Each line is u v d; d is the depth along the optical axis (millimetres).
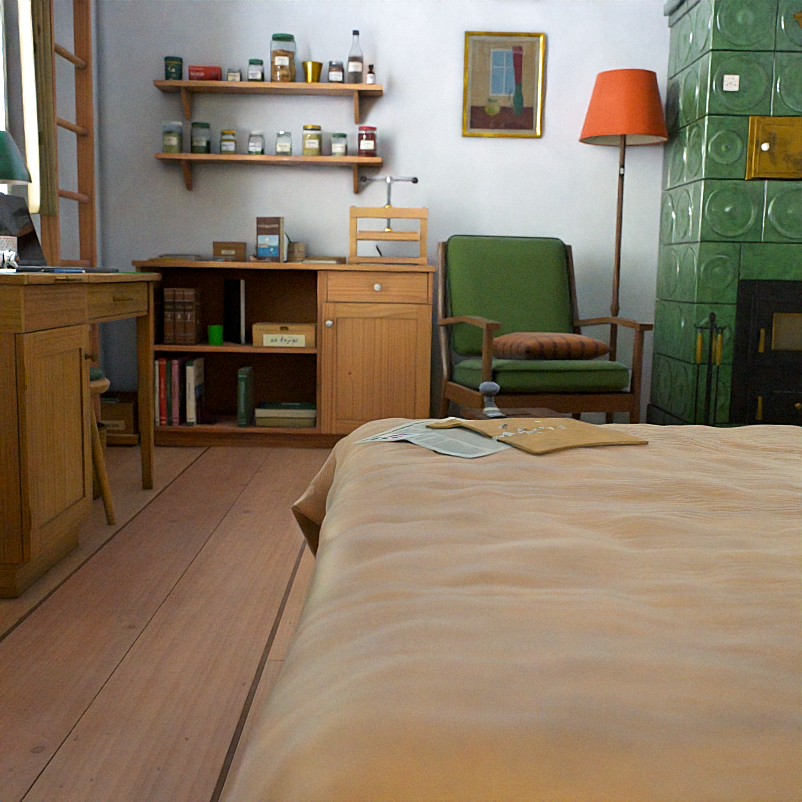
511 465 1242
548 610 727
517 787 413
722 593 806
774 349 3817
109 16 4271
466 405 3660
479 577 810
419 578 820
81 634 2012
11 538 2186
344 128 4343
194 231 4402
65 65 3887
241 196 4382
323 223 4400
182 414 4216
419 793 407
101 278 2644
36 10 3225
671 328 4131
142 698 1719
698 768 445
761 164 3727
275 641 1994
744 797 429
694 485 1174
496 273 4016
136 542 2693
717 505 1121
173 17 4273
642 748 452
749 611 761
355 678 530
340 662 605
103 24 4276
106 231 4400
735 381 3850
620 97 3988
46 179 3305
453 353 4485
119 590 2290
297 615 2147
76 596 2243
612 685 530
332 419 4105
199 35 4284
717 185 3748
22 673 1814
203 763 1497
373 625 705
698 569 875
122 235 4403
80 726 1609
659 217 4404
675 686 542
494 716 462
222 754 1526
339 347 4070
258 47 4293
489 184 4380
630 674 555
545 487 1172
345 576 850
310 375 4478
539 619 703
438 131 4346
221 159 4198
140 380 3283
